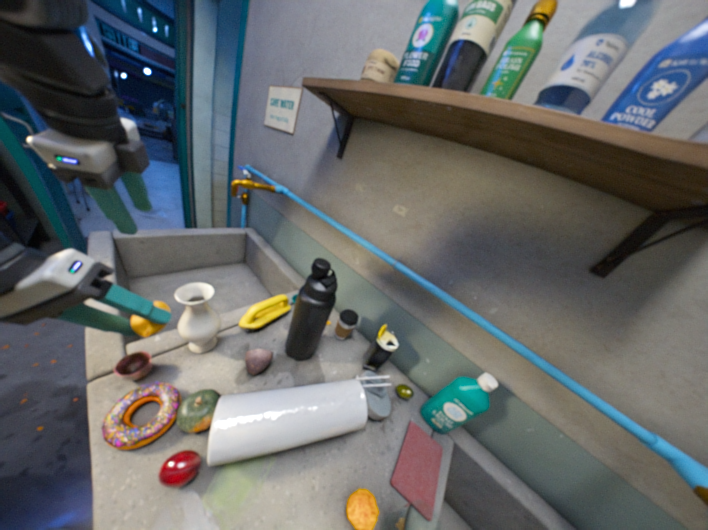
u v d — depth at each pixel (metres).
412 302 0.511
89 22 3.880
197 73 1.228
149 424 0.253
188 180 1.694
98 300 0.194
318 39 0.510
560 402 0.344
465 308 0.398
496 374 0.413
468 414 0.383
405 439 0.401
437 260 0.446
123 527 0.186
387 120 0.416
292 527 0.241
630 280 0.257
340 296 0.684
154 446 0.252
